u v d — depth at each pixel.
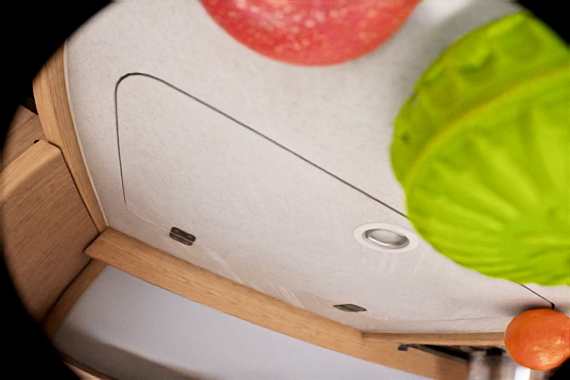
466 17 0.084
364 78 0.117
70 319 0.431
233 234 0.315
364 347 0.585
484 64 0.061
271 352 0.580
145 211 0.337
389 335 0.529
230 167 0.203
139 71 0.146
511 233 0.070
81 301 0.456
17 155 0.212
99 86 0.164
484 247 0.078
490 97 0.054
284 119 0.149
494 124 0.054
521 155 0.052
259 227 0.278
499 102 0.051
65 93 0.175
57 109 0.179
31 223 0.239
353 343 0.578
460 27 0.088
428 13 0.087
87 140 0.229
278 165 0.185
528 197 0.057
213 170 0.212
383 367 0.688
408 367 0.611
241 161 0.193
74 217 0.327
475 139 0.056
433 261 0.237
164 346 0.489
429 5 0.085
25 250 0.251
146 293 0.522
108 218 0.420
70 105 0.188
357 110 0.132
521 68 0.052
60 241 0.327
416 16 0.089
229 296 0.507
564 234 0.063
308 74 0.122
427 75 0.076
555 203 0.057
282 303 0.550
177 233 0.368
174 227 0.353
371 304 0.400
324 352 0.636
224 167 0.205
